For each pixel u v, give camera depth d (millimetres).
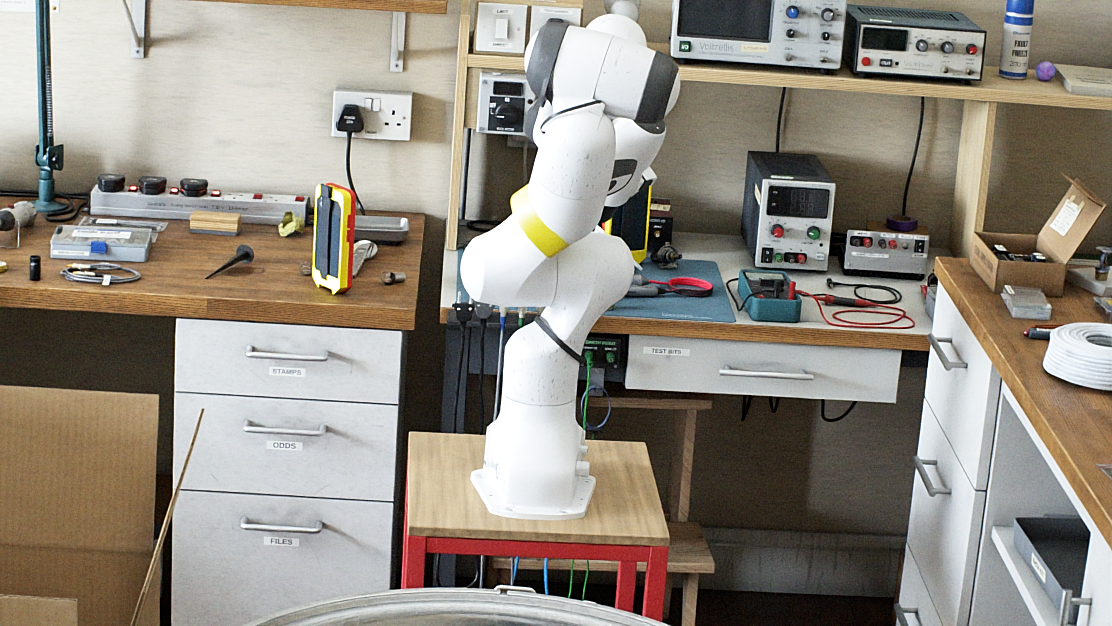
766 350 3992
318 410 3975
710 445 4684
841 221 4559
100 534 2428
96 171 4486
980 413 3498
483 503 3479
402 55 4435
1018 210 4563
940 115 4504
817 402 4665
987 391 3461
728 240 4485
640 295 4065
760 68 4243
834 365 4003
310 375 3956
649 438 4676
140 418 2419
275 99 4457
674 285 4156
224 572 4055
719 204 4542
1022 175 4543
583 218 3341
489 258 3410
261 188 4506
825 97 4488
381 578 4066
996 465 3482
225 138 4476
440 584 4001
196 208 4353
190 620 4079
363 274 4095
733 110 4490
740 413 4666
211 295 3915
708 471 4699
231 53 4429
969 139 4400
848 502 4728
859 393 4019
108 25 4406
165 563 4458
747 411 4604
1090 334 3297
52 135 4330
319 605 2364
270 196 4399
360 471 4008
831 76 4220
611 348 3976
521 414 3493
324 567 4057
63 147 4368
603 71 3264
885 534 4751
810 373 4006
